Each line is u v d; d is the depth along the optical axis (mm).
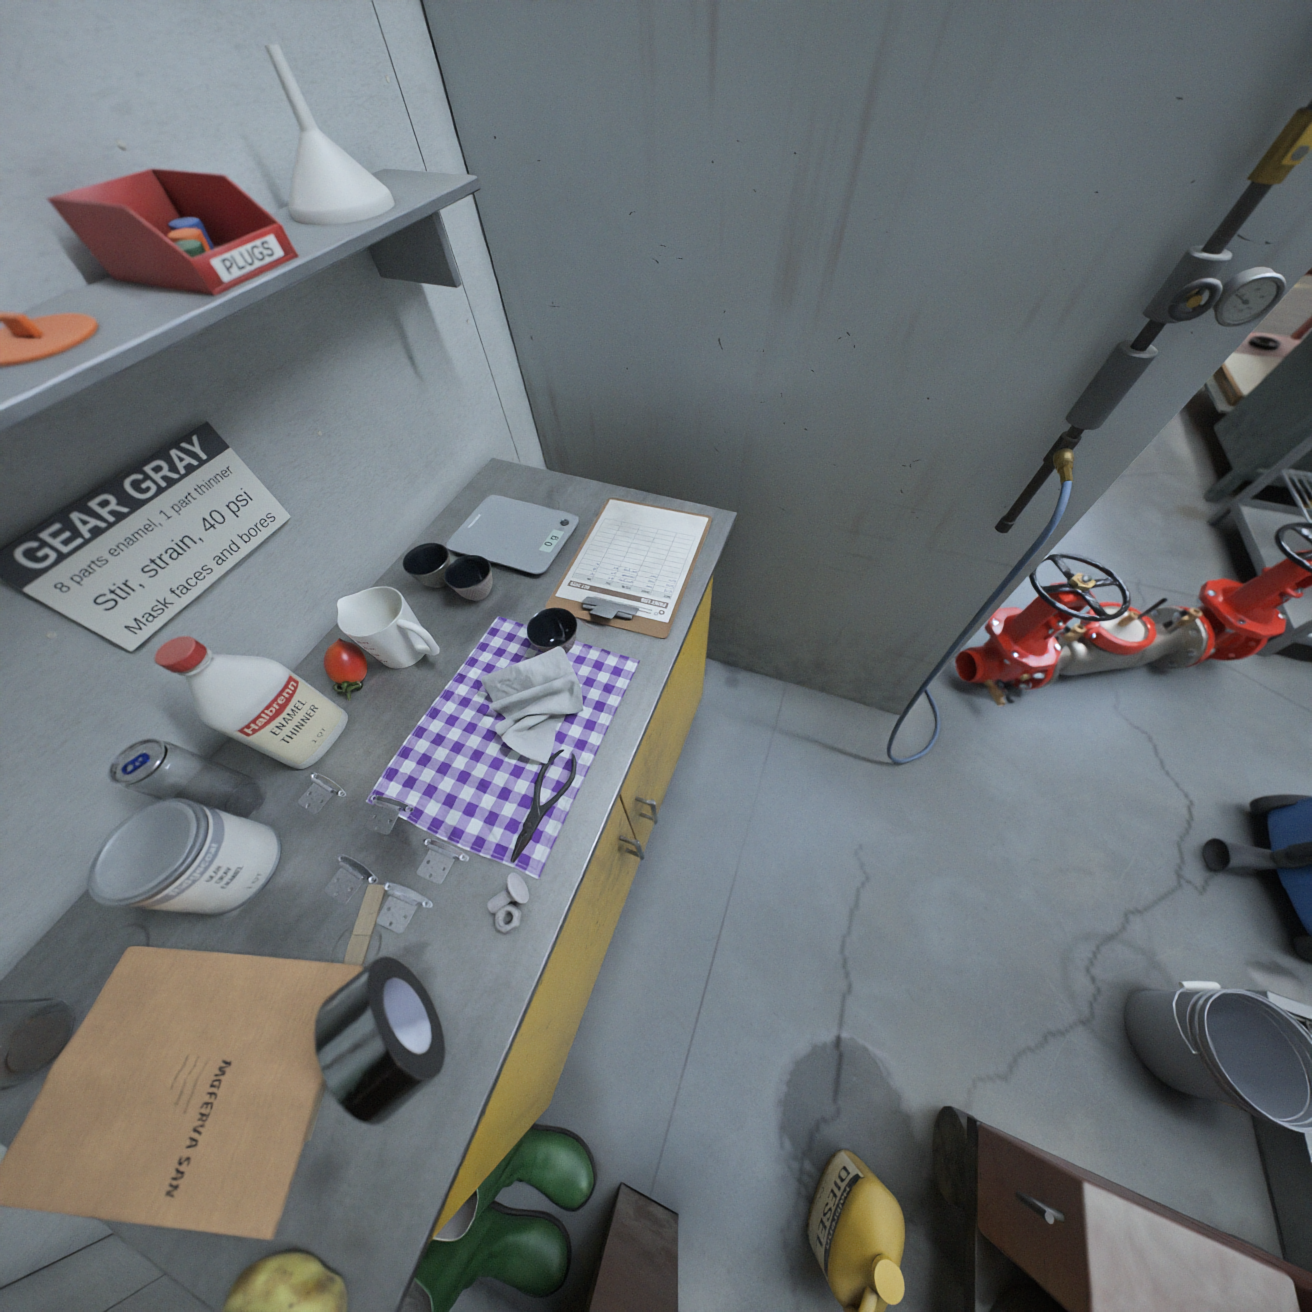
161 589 582
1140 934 1297
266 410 644
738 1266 989
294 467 698
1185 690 1706
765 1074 1155
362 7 617
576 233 842
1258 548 1897
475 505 991
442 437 946
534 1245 976
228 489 619
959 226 668
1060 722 1649
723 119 666
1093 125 562
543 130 745
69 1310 650
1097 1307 642
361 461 796
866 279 750
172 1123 470
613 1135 1102
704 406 1016
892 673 1508
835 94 613
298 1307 377
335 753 689
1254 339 2754
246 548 659
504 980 532
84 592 519
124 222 408
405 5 664
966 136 602
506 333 1032
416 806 642
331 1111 475
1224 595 1583
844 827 1471
